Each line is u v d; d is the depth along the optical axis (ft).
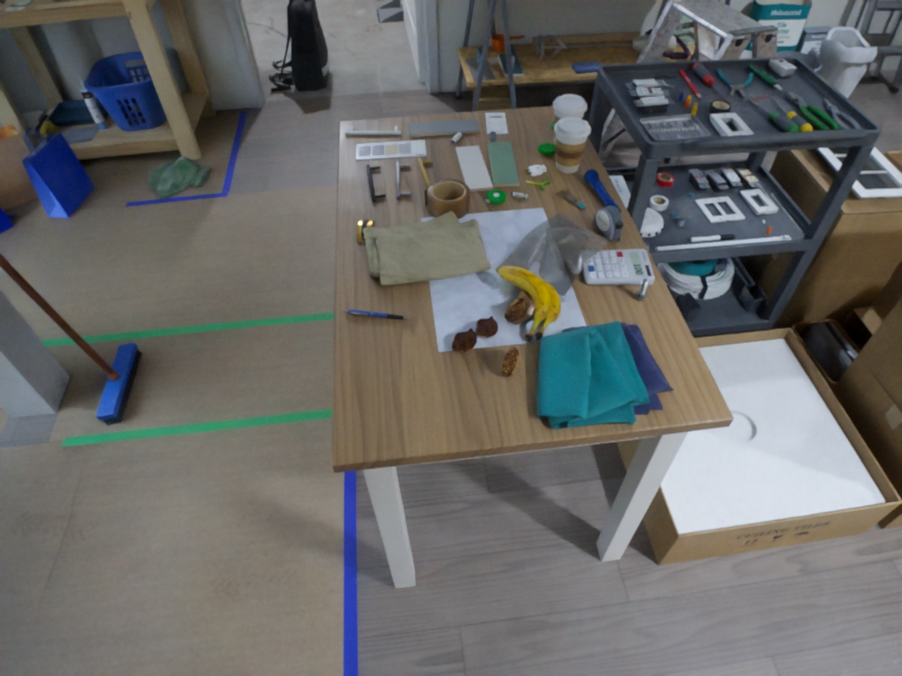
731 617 4.886
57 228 8.589
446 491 5.714
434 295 4.011
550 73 9.504
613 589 5.068
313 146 9.957
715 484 5.158
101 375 6.718
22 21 7.819
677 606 4.959
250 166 9.584
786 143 4.647
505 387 3.490
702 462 5.306
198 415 6.336
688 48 9.671
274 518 5.544
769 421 5.583
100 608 4.990
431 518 5.532
